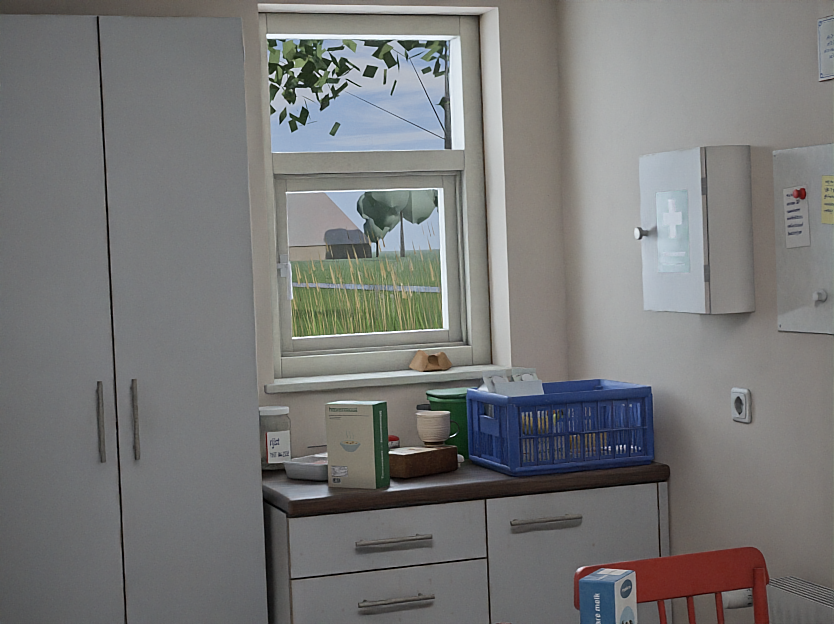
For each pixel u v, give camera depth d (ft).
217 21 12.222
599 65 13.883
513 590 12.588
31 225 11.783
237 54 12.281
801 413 11.135
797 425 11.191
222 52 12.241
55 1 13.150
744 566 9.330
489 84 14.781
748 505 11.876
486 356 15.067
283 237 14.549
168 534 12.186
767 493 11.614
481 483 12.420
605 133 13.838
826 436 10.858
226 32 12.248
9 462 11.770
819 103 10.739
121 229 12.009
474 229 14.995
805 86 10.887
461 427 13.710
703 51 12.170
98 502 11.999
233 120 12.283
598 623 7.909
